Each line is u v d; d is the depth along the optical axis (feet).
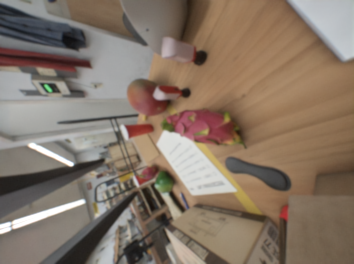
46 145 14.234
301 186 0.475
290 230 0.221
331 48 0.306
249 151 0.601
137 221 8.925
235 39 0.495
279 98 0.443
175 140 1.162
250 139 0.578
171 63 0.860
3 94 3.590
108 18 3.272
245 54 0.484
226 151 0.716
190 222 0.911
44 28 2.400
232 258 0.486
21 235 6.931
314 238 0.190
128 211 21.377
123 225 19.921
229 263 0.472
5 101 3.761
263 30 0.419
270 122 0.490
